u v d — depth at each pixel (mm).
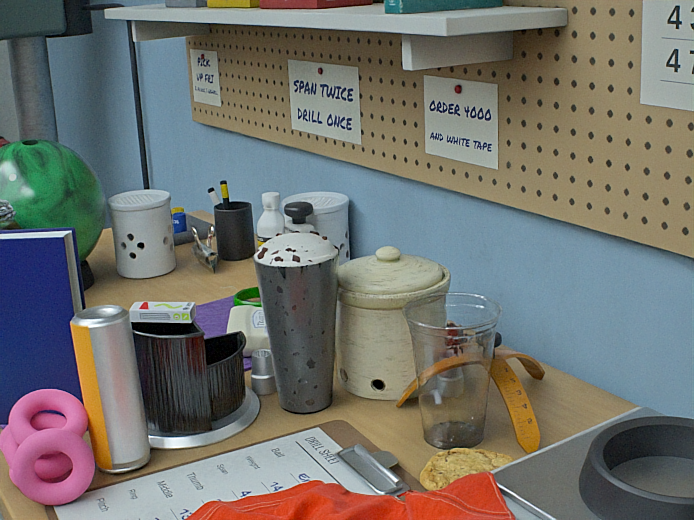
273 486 869
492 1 1005
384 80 1257
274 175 1623
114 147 2319
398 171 1275
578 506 726
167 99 1962
